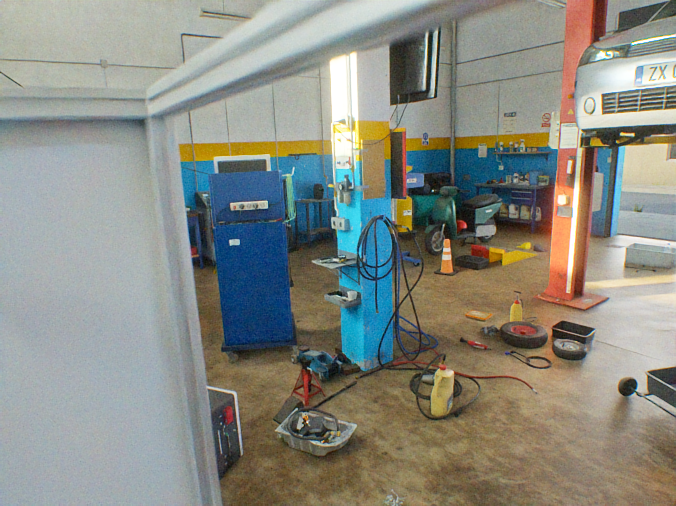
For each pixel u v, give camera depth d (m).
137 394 0.786
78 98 0.628
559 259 4.701
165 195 0.718
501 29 8.793
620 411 2.766
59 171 0.663
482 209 7.196
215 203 3.360
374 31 0.242
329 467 2.395
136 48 6.168
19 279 0.658
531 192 8.222
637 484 2.163
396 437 2.624
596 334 3.894
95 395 0.746
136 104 0.679
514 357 3.545
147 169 0.733
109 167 0.701
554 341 3.796
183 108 0.608
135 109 0.672
